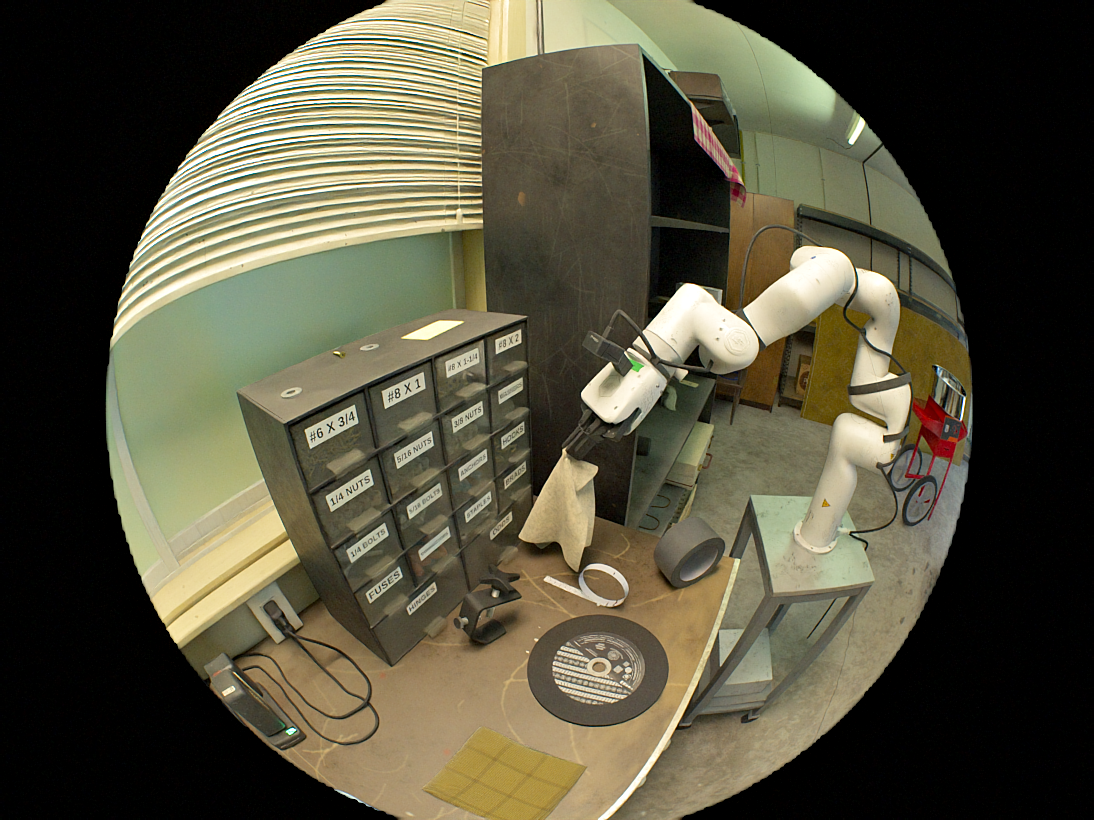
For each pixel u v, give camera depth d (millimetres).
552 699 455
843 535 754
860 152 1900
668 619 580
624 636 551
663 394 1636
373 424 416
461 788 303
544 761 360
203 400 467
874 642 1035
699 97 1434
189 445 450
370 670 484
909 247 1963
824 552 711
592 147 580
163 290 302
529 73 561
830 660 1092
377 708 422
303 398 365
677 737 993
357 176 527
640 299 651
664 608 601
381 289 743
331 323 663
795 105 1666
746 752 821
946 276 1638
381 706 427
